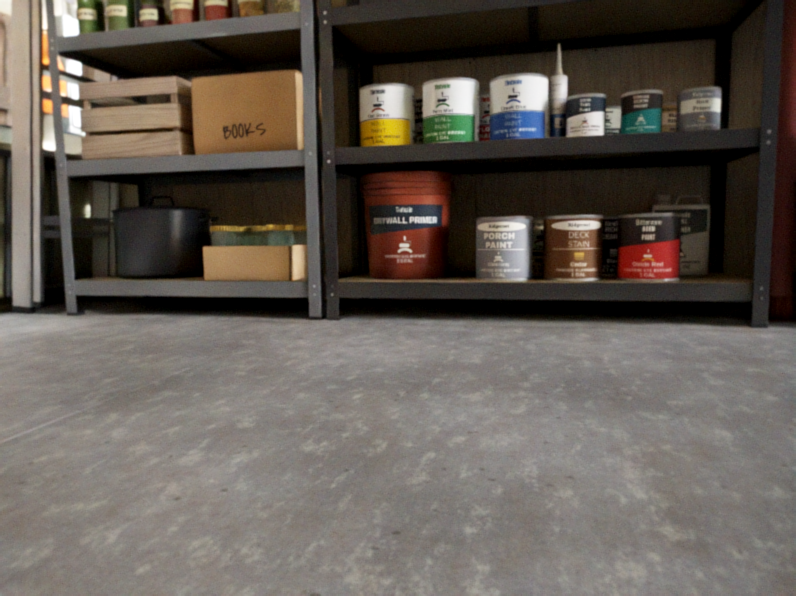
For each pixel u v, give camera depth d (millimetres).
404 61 2195
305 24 1799
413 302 2305
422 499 608
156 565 494
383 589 456
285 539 533
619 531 538
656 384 1046
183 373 1185
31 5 2038
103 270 2532
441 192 1913
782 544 512
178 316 2032
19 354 1405
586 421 849
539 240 1954
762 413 873
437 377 1120
